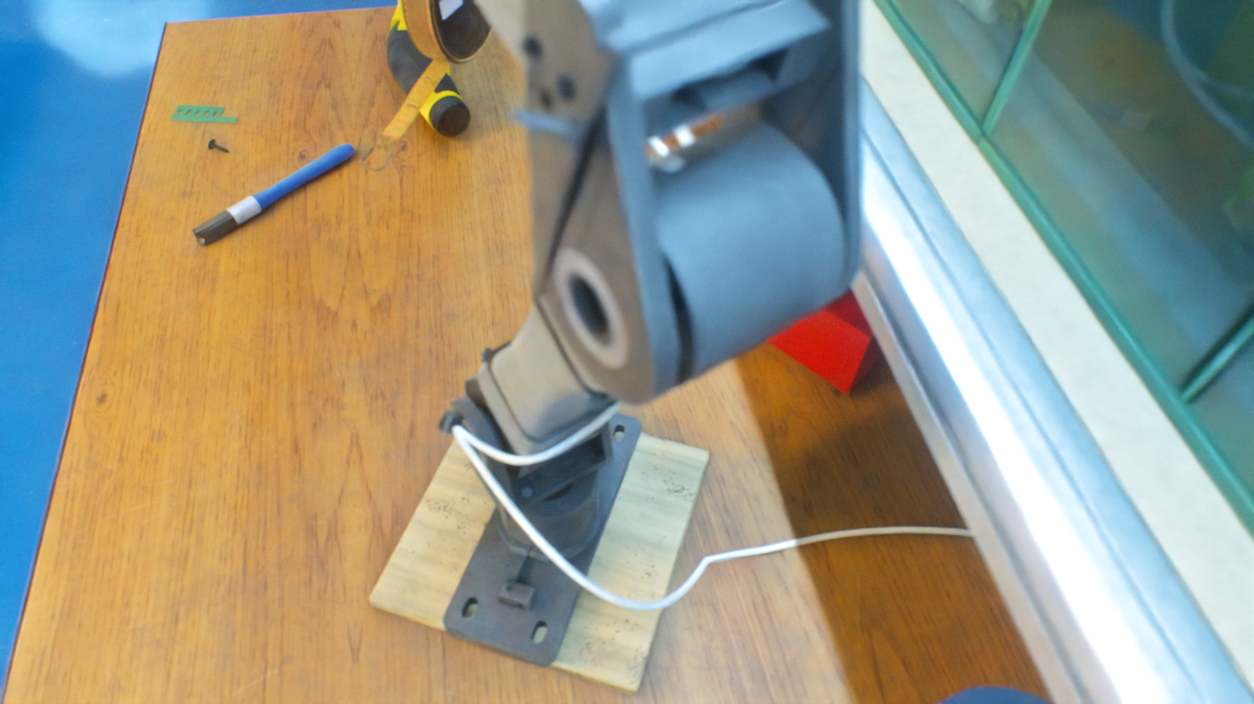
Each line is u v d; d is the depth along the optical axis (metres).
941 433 0.342
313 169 0.802
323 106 0.883
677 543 0.580
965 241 0.379
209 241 0.750
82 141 2.216
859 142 0.233
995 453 0.308
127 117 2.284
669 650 0.544
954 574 0.584
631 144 0.192
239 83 0.902
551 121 0.185
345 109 0.881
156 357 0.674
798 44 0.215
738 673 0.537
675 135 0.874
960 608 0.569
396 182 0.813
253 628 0.544
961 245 0.374
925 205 0.390
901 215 0.392
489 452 0.463
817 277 0.246
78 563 0.566
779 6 0.217
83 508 0.591
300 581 0.564
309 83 0.907
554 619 0.534
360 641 0.541
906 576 0.582
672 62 0.201
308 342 0.689
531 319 0.336
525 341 0.354
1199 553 0.286
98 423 0.635
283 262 0.743
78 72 2.401
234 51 0.938
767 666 0.540
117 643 0.535
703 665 0.539
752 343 0.250
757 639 0.551
